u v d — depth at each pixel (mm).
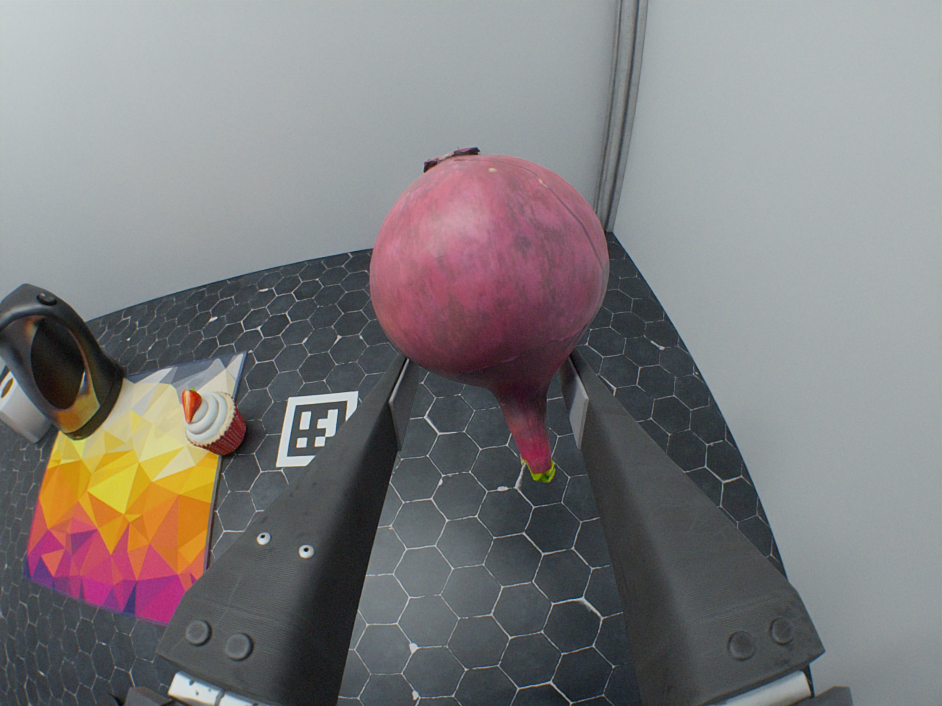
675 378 384
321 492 67
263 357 439
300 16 287
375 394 101
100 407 372
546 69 380
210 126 362
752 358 294
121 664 195
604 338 425
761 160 230
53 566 242
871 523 153
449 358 93
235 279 553
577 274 86
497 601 264
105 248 443
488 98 407
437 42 343
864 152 131
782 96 182
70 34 174
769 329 267
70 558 254
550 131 449
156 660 209
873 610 129
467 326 85
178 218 450
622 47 334
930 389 113
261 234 509
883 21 67
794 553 231
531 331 88
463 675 227
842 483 187
